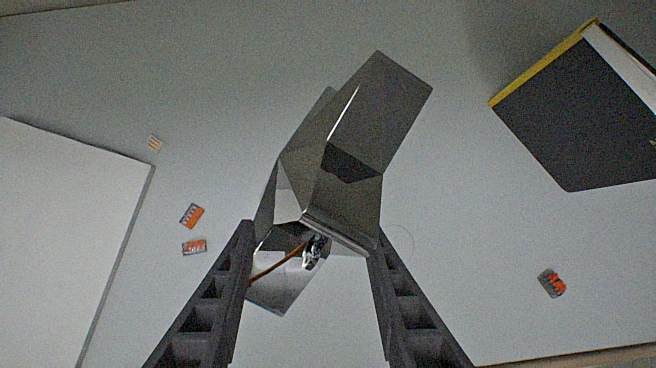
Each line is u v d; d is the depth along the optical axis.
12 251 0.534
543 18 0.595
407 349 0.104
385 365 0.533
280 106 0.577
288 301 0.181
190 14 0.595
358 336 0.537
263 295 0.179
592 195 0.562
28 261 0.533
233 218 0.557
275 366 0.532
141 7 0.596
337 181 0.147
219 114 0.575
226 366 0.115
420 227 0.556
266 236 0.168
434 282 0.547
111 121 0.574
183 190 0.562
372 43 0.590
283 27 0.592
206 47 0.588
